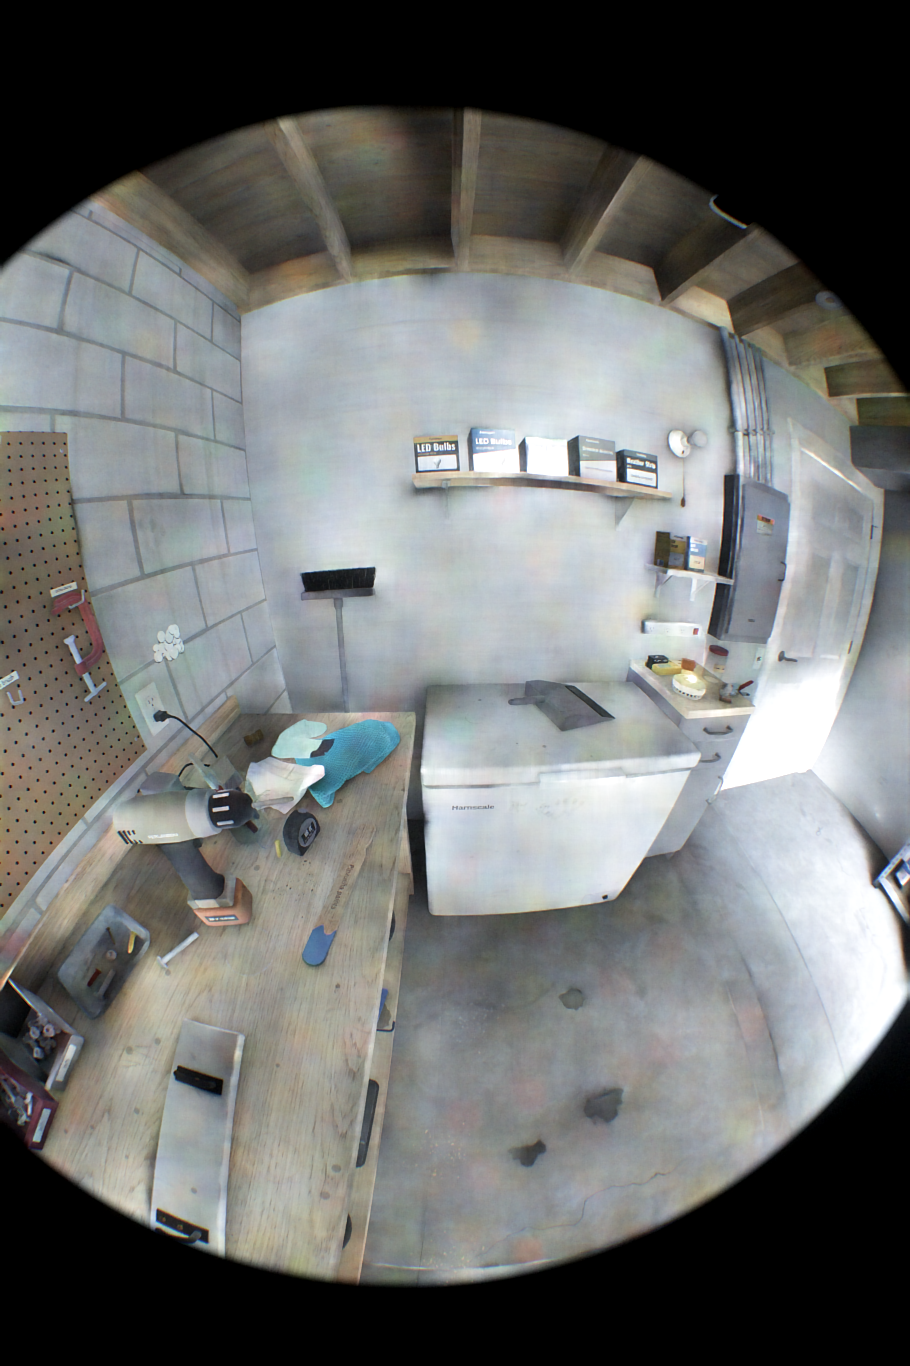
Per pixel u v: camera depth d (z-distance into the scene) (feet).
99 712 1.586
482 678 4.283
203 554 2.706
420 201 0.911
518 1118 1.472
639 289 1.407
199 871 1.188
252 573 3.643
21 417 0.617
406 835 3.653
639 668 3.667
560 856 3.091
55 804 1.174
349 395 2.779
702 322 1.400
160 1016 0.810
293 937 1.305
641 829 2.847
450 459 2.653
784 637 3.284
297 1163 0.363
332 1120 0.553
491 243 1.452
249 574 3.577
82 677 1.451
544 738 2.867
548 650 4.008
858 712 2.939
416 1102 1.791
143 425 1.594
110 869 1.485
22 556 0.926
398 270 1.804
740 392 1.796
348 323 2.293
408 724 2.966
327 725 3.046
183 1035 0.734
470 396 2.695
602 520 3.168
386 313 2.212
